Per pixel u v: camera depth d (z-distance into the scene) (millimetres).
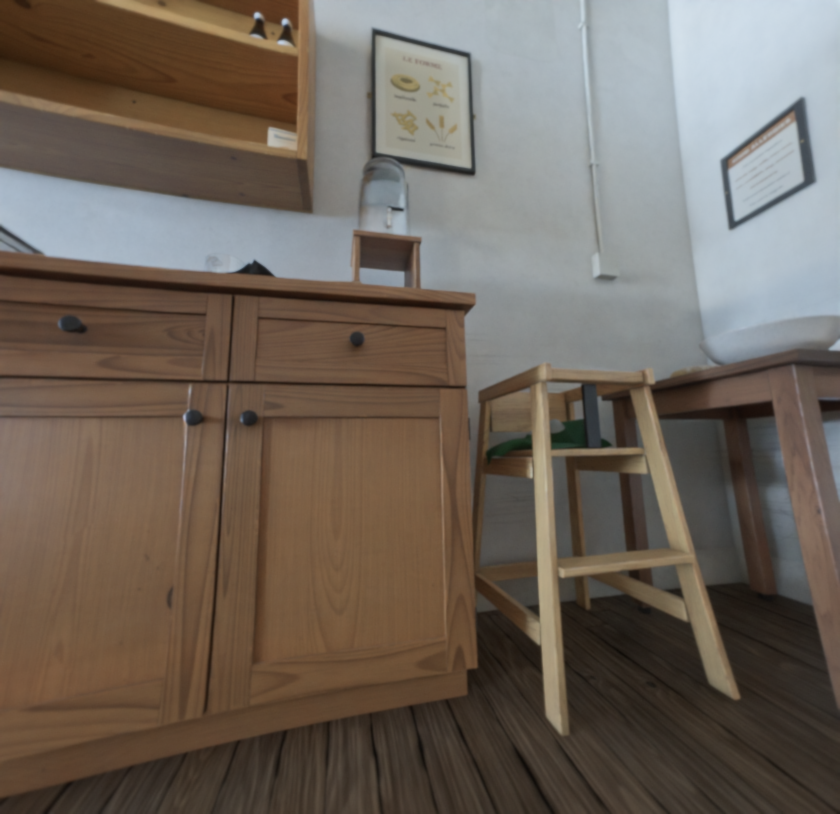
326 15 1457
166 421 694
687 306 1658
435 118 1491
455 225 1449
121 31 1077
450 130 1499
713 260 1620
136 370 690
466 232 1456
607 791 593
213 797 600
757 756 668
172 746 685
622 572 1372
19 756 582
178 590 653
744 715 762
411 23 1544
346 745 683
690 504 1502
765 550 1335
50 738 592
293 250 1287
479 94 1572
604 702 787
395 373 803
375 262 1242
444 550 769
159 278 704
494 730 711
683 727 724
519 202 1536
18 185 1128
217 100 1258
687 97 1774
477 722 732
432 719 741
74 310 688
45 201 1137
